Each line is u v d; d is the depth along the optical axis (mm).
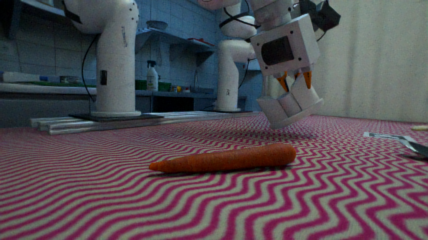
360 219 153
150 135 453
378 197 189
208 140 418
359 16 1137
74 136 417
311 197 187
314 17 507
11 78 1544
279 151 256
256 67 2877
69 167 241
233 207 166
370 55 1133
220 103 976
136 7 563
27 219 142
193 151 330
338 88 1233
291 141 438
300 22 395
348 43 1190
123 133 467
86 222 139
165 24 2238
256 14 406
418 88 1021
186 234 131
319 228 141
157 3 2464
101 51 537
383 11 1087
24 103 1166
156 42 2508
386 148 398
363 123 868
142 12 2324
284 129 612
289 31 407
